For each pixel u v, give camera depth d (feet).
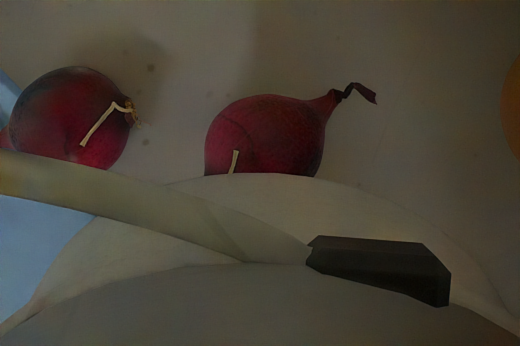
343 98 0.633
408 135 0.653
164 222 0.206
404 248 0.213
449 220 0.662
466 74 0.641
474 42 0.637
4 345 0.217
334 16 0.642
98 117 0.586
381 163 0.658
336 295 0.194
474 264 0.357
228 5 0.648
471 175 0.654
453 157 0.653
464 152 0.651
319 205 0.340
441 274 0.201
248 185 0.359
